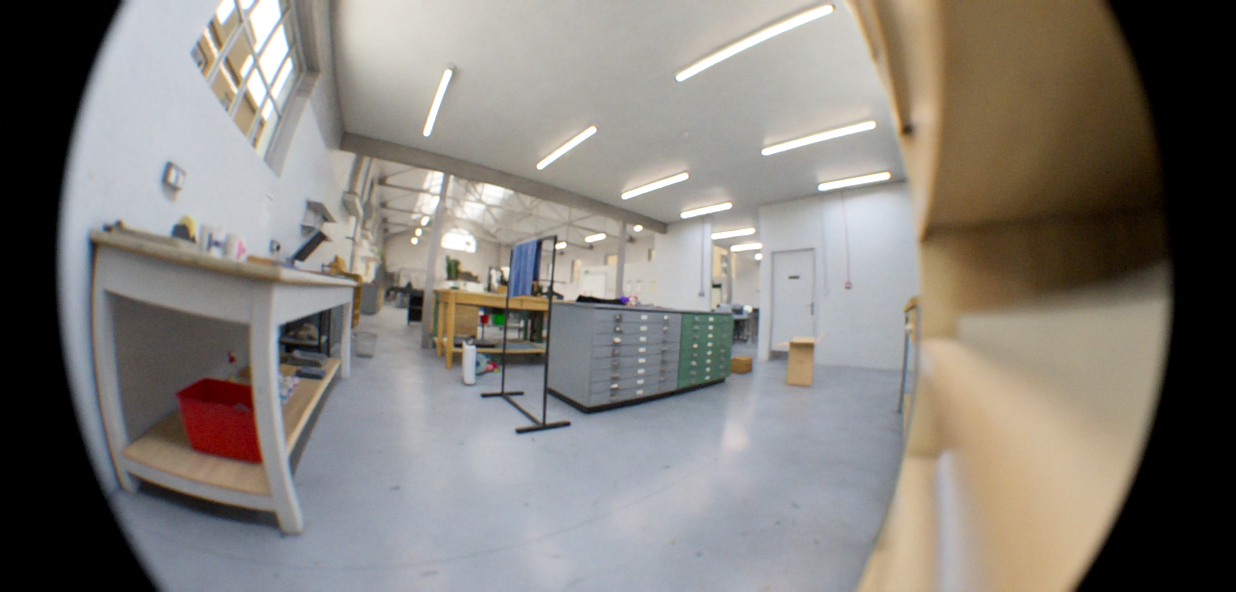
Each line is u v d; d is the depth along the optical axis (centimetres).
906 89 36.0
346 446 106.7
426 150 420.3
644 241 1699.7
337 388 174.5
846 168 380.4
